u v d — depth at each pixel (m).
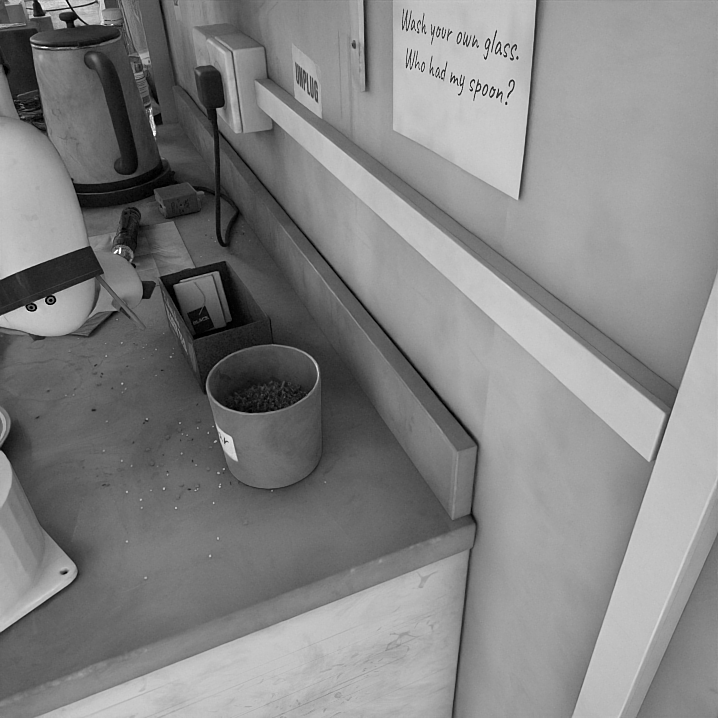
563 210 0.312
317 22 0.540
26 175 0.485
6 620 0.426
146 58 1.442
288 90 0.658
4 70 0.514
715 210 0.235
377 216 0.527
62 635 0.424
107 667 0.410
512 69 0.317
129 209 0.900
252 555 0.470
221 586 0.450
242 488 0.521
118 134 0.887
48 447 0.566
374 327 0.573
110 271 0.635
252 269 0.810
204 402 0.608
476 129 0.358
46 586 0.445
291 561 0.465
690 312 0.257
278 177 0.779
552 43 0.290
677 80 0.236
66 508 0.510
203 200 0.986
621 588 0.316
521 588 0.456
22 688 0.397
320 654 0.509
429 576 0.510
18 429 0.585
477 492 0.483
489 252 0.374
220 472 0.536
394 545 0.473
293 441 0.493
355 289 0.622
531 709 0.492
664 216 0.257
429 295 0.474
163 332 0.703
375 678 0.563
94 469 0.543
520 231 0.349
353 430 0.572
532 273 0.349
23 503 0.443
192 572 0.460
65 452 0.560
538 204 0.329
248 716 0.516
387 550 0.470
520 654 0.485
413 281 0.494
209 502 0.511
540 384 0.369
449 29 0.358
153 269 0.814
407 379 0.513
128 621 0.431
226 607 0.437
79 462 0.550
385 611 0.512
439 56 0.375
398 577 0.494
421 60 0.395
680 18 0.228
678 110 0.238
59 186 0.508
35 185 0.491
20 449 0.565
